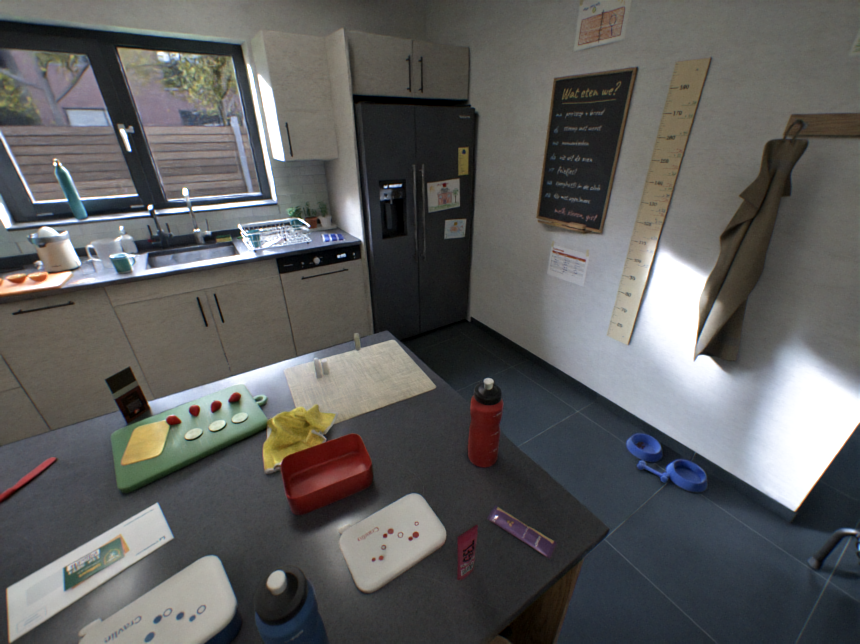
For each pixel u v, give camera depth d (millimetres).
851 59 1226
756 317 1627
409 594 641
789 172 1386
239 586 652
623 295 2114
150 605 571
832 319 1427
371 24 2726
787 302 1526
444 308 3257
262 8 2355
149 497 811
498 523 746
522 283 2788
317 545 716
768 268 1548
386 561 682
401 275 2868
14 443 951
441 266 3052
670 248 1850
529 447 2129
